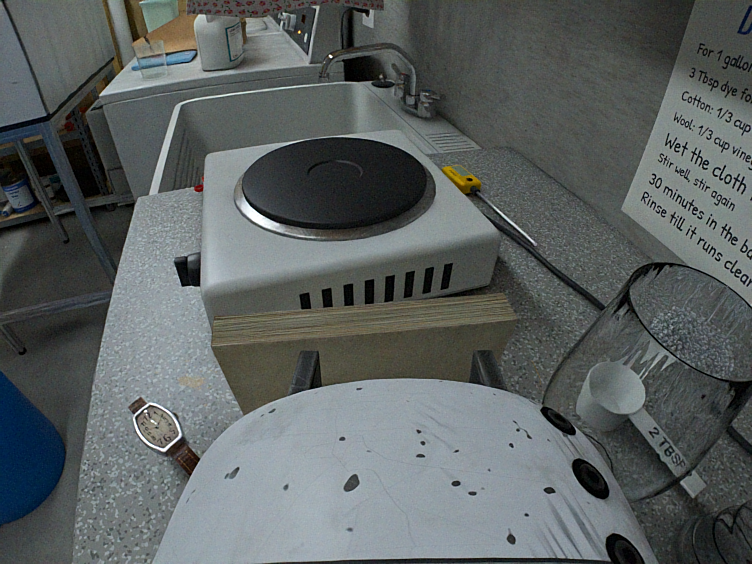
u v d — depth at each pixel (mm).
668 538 218
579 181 549
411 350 235
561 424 55
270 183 375
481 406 54
